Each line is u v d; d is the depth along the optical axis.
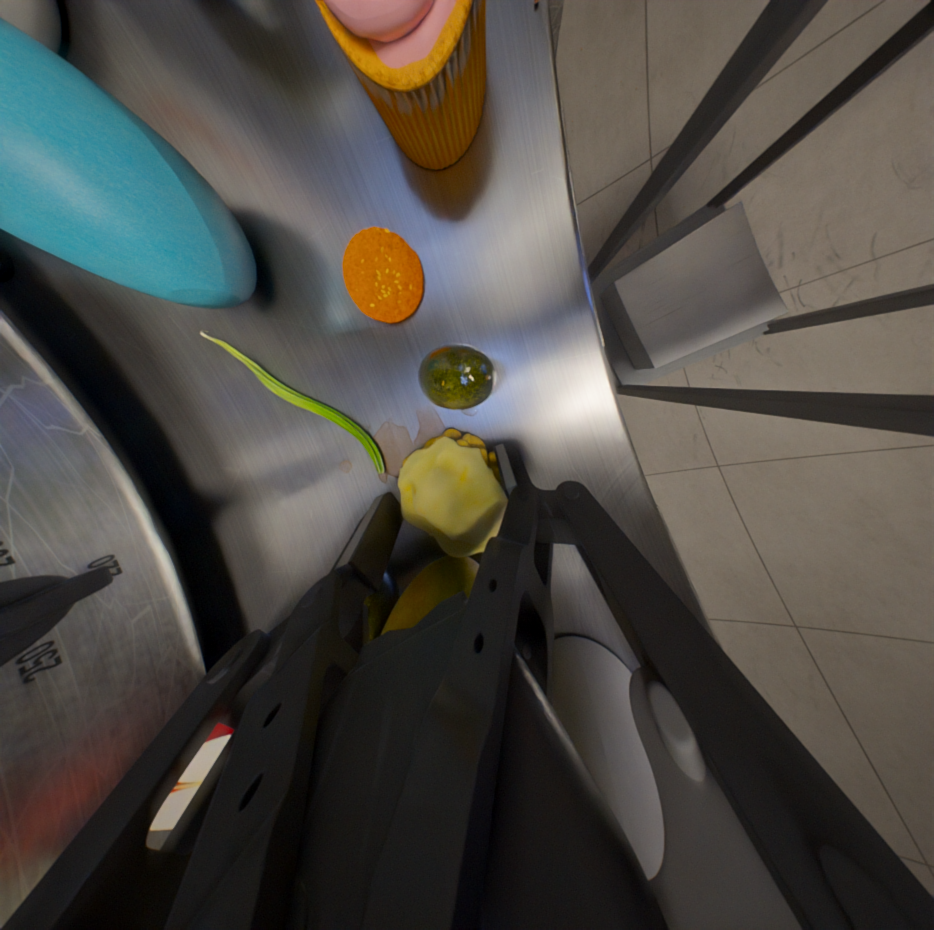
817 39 0.816
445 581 0.114
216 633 0.179
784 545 0.965
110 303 0.158
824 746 1.036
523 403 0.132
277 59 0.130
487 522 0.112
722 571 1.004
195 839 0.073
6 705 0.120
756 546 0.977
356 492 0.156
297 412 0.154
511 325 0.128
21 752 0.122
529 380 0.130
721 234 0.658
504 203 0.122
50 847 0.125
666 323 0.692
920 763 1.004
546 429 0.133
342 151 0.130
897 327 0.857
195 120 0.138
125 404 0.166
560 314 0.124
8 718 0.120
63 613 0.118
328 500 0.159
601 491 0.133
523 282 0.124
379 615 0.129
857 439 0.900
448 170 0.124
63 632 0.128
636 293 0.692
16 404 0.133
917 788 1.015
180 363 0.159
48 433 0.135
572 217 0.118
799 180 0.841
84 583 0.115
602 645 0.144
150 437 0.167
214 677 0.079
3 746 0.120
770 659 1.023
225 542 0.171
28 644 0.114
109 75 0.141
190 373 0.159
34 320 0.164
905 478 0.902
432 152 0.117
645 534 0.132
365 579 0.099
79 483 0.136
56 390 0.141
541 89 0.115
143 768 0.071
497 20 0.116
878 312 0.603
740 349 0.899
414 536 0.154
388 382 0.143
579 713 0.123
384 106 0.105
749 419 0.923
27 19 0.134
